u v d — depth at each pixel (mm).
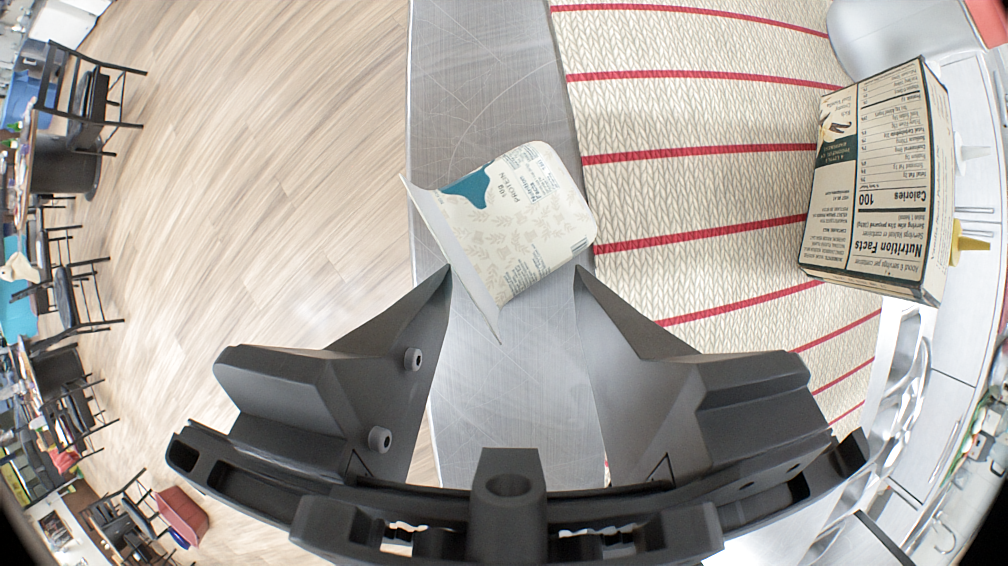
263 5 1144
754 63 138
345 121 1162
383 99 1148
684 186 147
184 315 1291
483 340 161
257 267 1230
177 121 1217
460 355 162
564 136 152
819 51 132
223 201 1222
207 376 1308
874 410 148
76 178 1096
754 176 143
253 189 1207
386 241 1185
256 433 53
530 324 159
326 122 1167
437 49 152
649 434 64
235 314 1258
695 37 140
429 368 103
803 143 139
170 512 1338
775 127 140
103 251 1340
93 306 1402
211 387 1312
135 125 1174
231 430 52
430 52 152
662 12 140
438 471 169
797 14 131
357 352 74
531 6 147
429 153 156
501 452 54
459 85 153
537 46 149
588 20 143
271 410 54
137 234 1289
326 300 1217
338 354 65
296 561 1413
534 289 158
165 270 1282
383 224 1181
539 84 150
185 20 1175
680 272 150
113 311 1368
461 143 155
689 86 142
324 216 1193
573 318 157
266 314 1244
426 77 153
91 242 1354
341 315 1218
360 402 63
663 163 146
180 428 1380
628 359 76
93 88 823
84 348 1480
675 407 54
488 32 150
